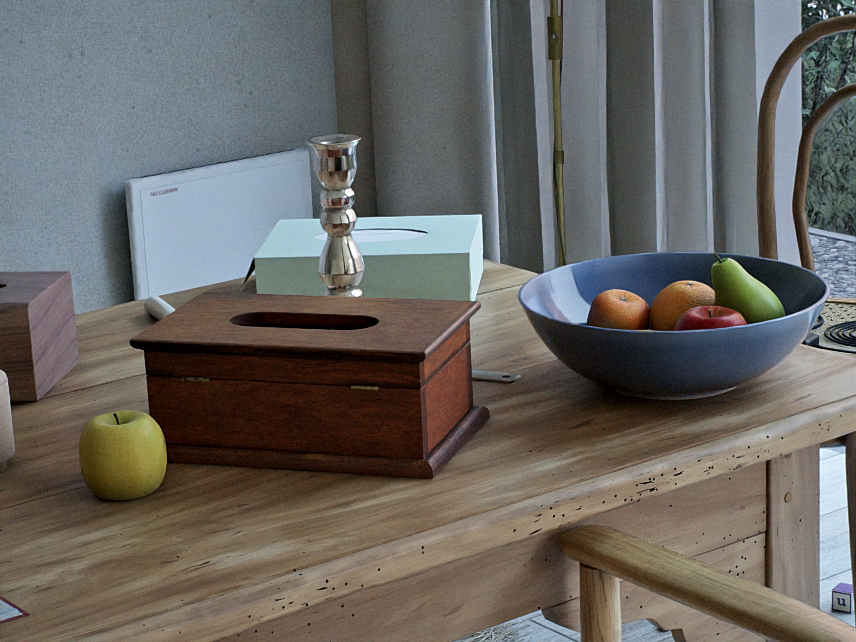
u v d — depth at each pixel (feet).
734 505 6.895
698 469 6.447
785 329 6.695
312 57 15.136
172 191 14.394
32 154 13.999
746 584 5.977
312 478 6.362
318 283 8.047
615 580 6.357
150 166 14.531
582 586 6.375
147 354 6.515
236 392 6.459
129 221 14.297
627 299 7.246
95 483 6.218
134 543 5.927
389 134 15.029
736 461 6.537
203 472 6.457
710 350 6.619
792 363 7.238
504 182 16.147
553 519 6.137
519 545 6.382
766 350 6.708
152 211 14.333
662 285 7.479
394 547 5.836
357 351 6.273
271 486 6.313
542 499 6.132
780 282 7.285
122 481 6.193
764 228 11.805
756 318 6.988
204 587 5.605
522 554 6.396
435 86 14.816
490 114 15.139
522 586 6.419
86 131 14.199
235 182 14.673
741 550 6.963
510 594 6.397
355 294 7.482
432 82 14.808
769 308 7.006
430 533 5.920
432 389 6.383
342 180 7.364
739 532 6.932
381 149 15.139
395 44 14.806
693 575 6.053
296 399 6.406
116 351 7.739
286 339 6.403
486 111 15.074
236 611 5.546
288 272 8.047
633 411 6.819
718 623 6.962
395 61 14.841
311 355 6.327
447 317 6.550
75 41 14.033
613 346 6.661
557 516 6.144
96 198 14.334
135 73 14.335
